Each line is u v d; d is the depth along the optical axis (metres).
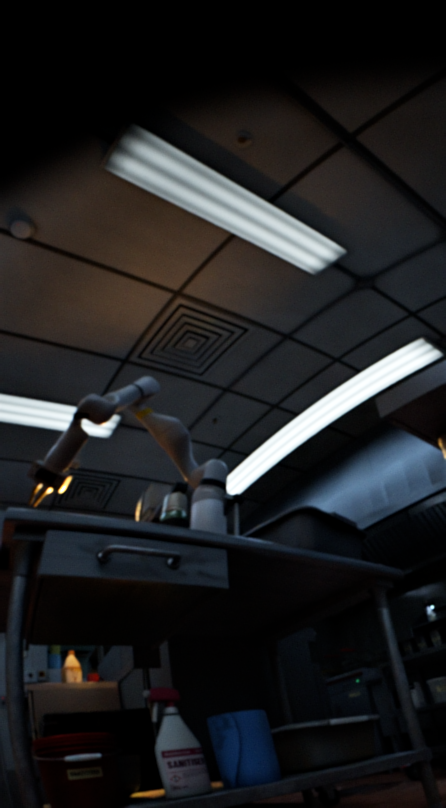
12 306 0.580
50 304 0.700
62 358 1.085
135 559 0.731
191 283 1.001
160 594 0.851
